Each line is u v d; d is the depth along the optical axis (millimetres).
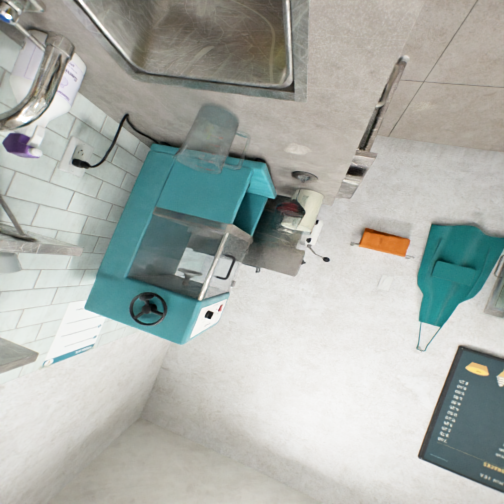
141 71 492
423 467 1504
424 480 1498
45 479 1134
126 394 1524
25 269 681
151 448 1632
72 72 487
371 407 1580
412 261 1612
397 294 1611
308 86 405
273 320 1743
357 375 1612
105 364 1203
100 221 851
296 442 1644
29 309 736
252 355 1748
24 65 449
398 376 1567
